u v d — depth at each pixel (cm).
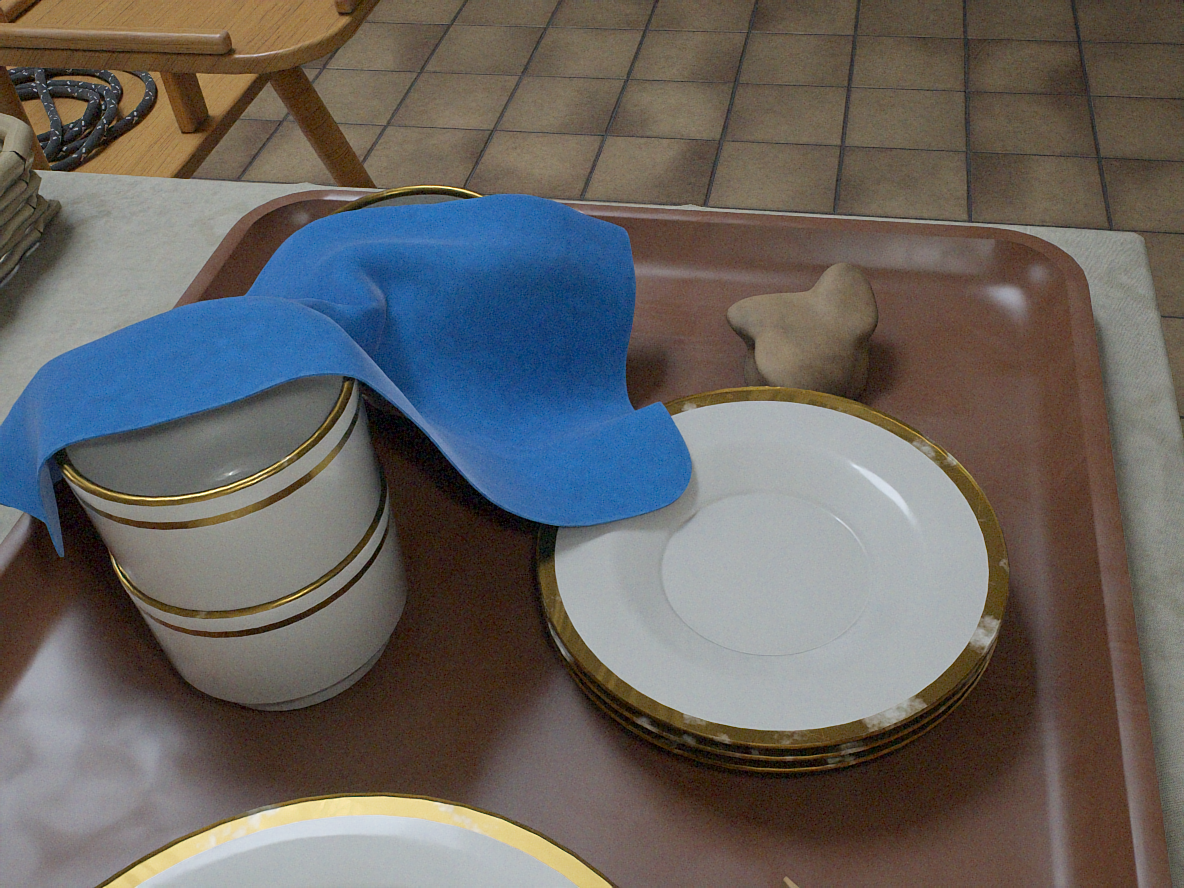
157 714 37.6
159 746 36.8
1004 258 49.2
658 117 209.5
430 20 244.5
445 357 41.5
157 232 58.4
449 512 43.0
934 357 47.1
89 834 34.8
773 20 233.3
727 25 233.2
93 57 68.4
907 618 34.6
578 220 45.2
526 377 43.1
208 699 37.9
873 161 194.3
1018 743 34.7
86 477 29.8
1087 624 36.1
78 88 102.2
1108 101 202.4
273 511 30.1
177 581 31.2
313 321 33.1
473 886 28.9
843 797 33.9
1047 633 37.2
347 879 29.3
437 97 220.7
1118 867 30.4
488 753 35.7
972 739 34.9
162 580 31.4
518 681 37.5
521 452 40.4
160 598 32.3
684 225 51.9
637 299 51.2
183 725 37.2
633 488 38.8
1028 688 36.0
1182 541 40.1
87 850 34.4
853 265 46.6
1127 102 201.8
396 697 37.4
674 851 33.1
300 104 113.5
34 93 102.9
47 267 56.8
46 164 83.1
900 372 46.6
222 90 102.0
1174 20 221.4
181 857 29.8
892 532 37.4
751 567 37.6
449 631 39.1
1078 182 185.7
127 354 32.8
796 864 32.6
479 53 232.2
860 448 39.5
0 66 77.6
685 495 39.5
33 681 38.9
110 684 38.6
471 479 35.1
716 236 51.7
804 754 32.0
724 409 41.2
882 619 35.1
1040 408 44.1
